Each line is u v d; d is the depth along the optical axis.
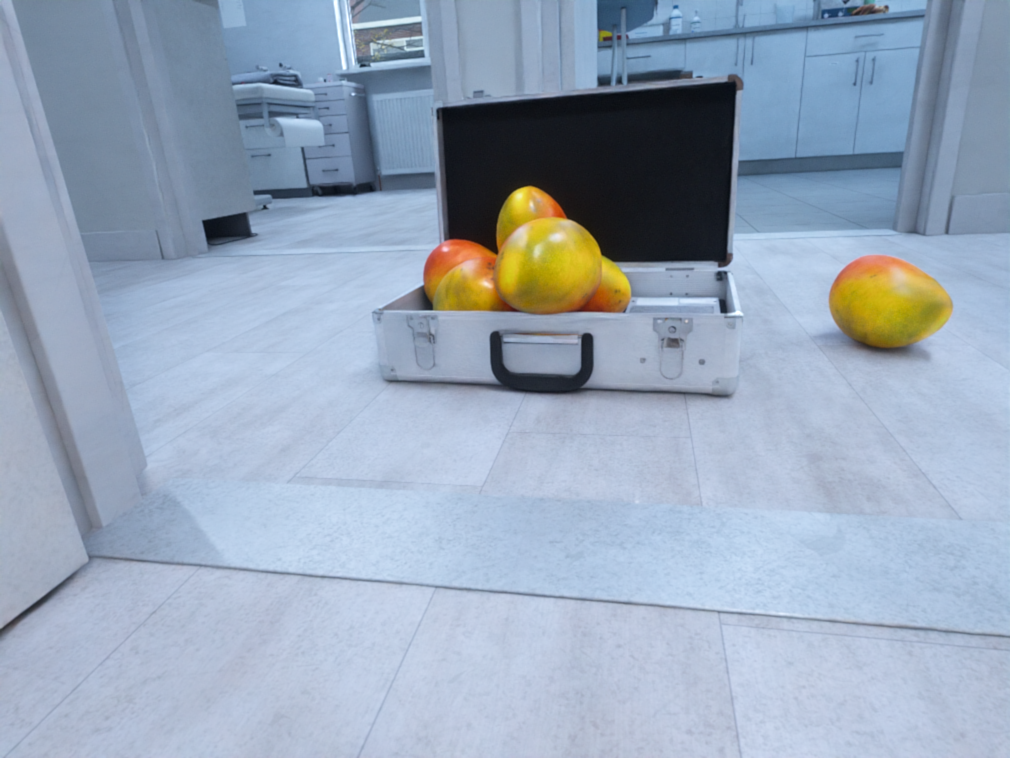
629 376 0.759
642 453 0.620
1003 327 0.914
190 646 0.409
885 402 0.697
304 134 3.775
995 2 1.478
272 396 0.837
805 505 0.517
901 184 1.709
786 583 0.426
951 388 0.721
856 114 4.033
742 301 1.147
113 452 0.559
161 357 1.043
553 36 1.736
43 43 1.992
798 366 0.818
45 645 0.419
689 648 0.381
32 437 0.444
